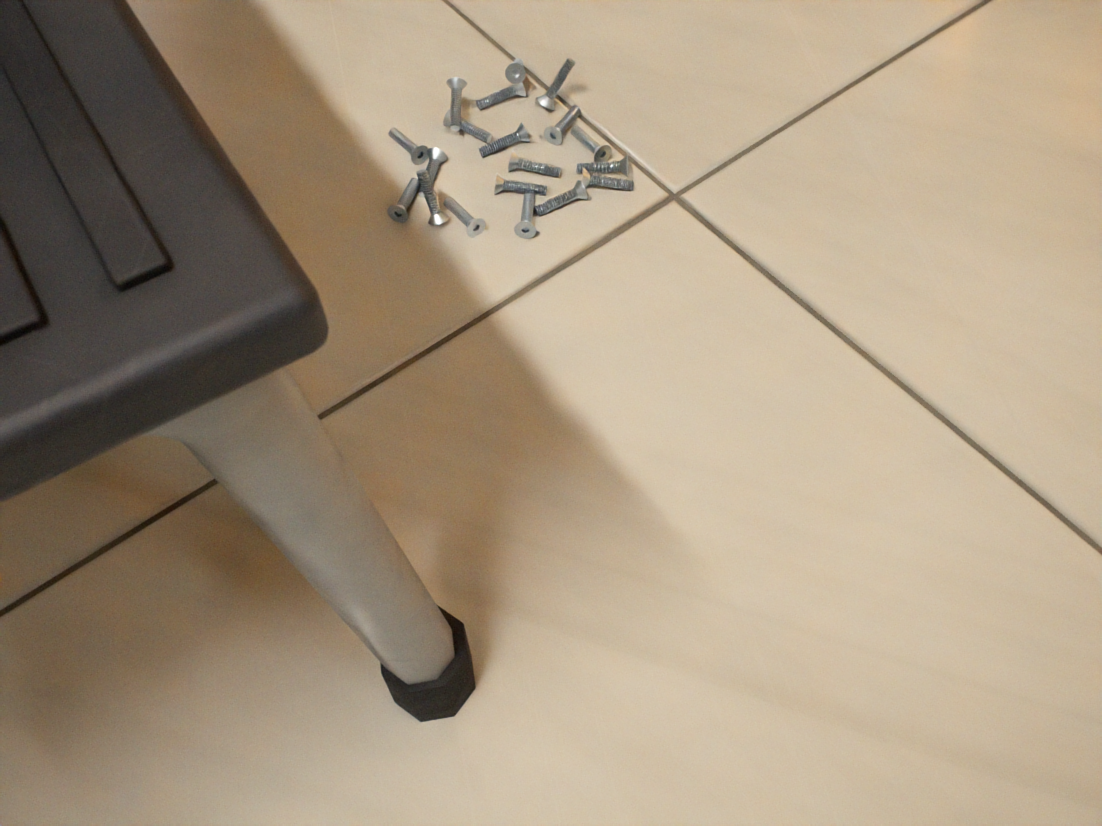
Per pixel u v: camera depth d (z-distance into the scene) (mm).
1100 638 339
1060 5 510
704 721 328
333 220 449
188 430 169
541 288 426
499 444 386
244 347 146
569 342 410
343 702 335
